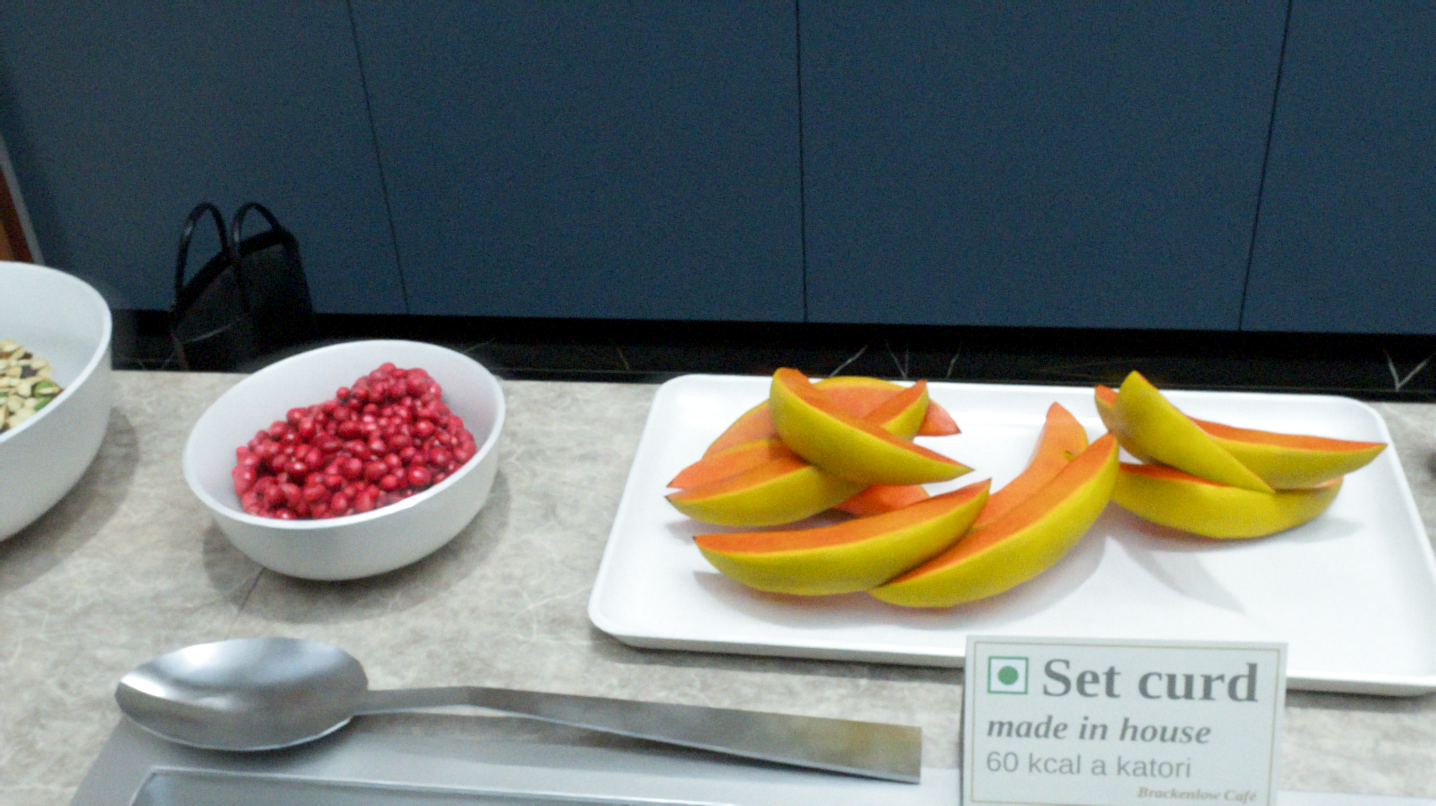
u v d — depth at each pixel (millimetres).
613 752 506
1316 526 577
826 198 2206
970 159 2142
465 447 598
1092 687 463
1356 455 545
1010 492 571
